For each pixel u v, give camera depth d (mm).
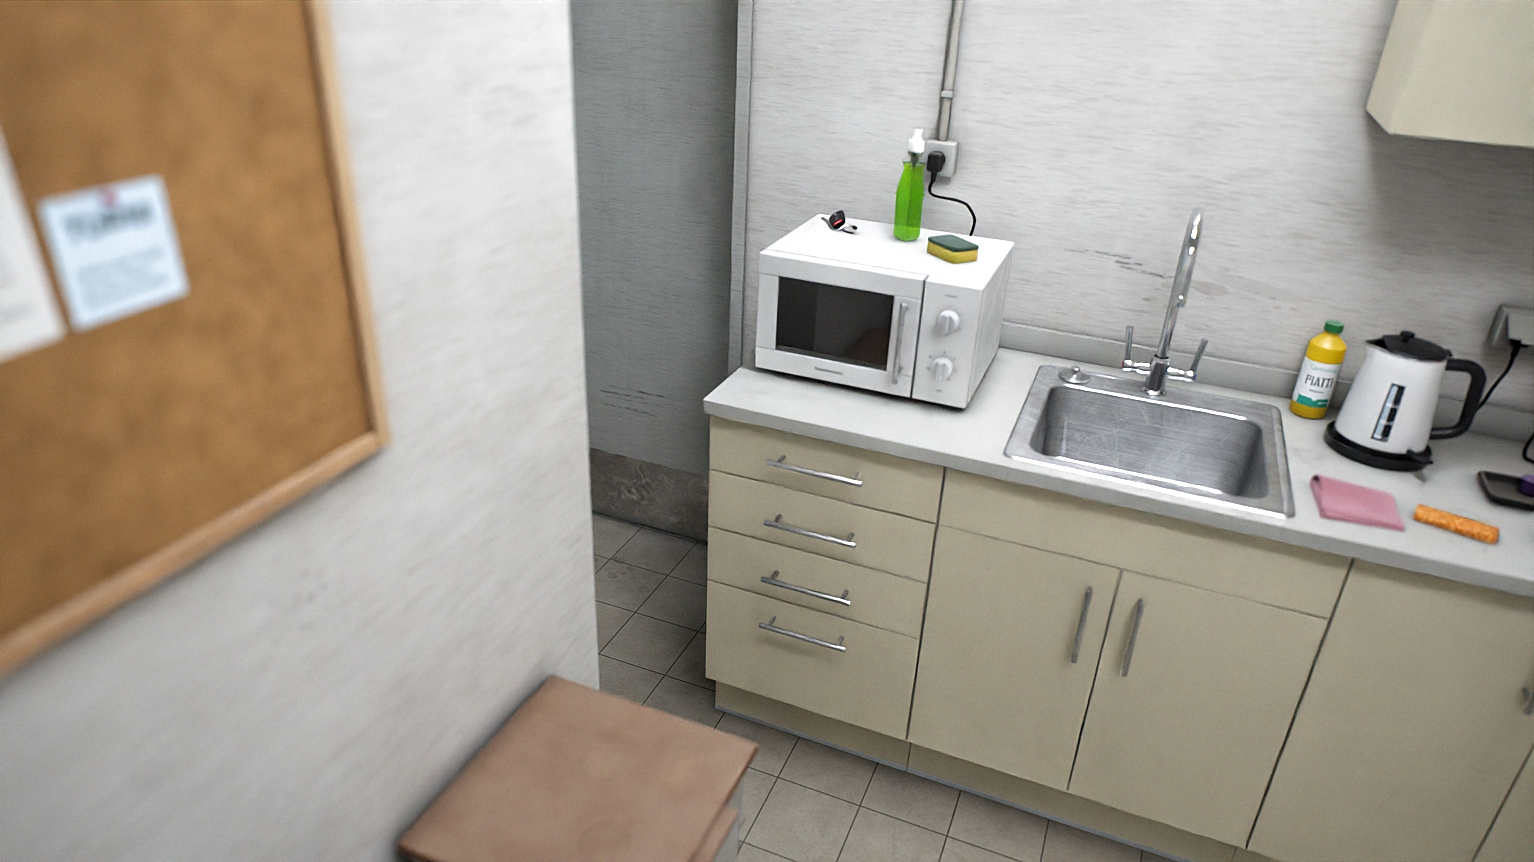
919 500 1935
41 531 798
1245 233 2039
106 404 827
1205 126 1988
